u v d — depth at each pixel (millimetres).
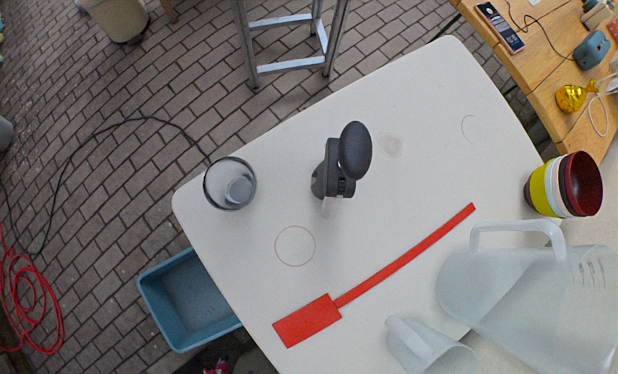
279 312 378
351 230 403
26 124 1149
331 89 1248
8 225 1042
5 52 1235
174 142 1169
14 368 806
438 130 439
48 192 1093
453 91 456
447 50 473
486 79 467
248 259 389
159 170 1149
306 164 418
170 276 1063
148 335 1012
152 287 962
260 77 1243
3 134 1049
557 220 423
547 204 352
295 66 1110
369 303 385
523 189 430
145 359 988
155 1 1316
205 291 1061
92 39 1259
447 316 385
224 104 1211
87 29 1272
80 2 882
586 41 430
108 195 1113
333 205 344
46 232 1048
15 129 1140
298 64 1111
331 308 377
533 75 459
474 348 358
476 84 463
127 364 975
